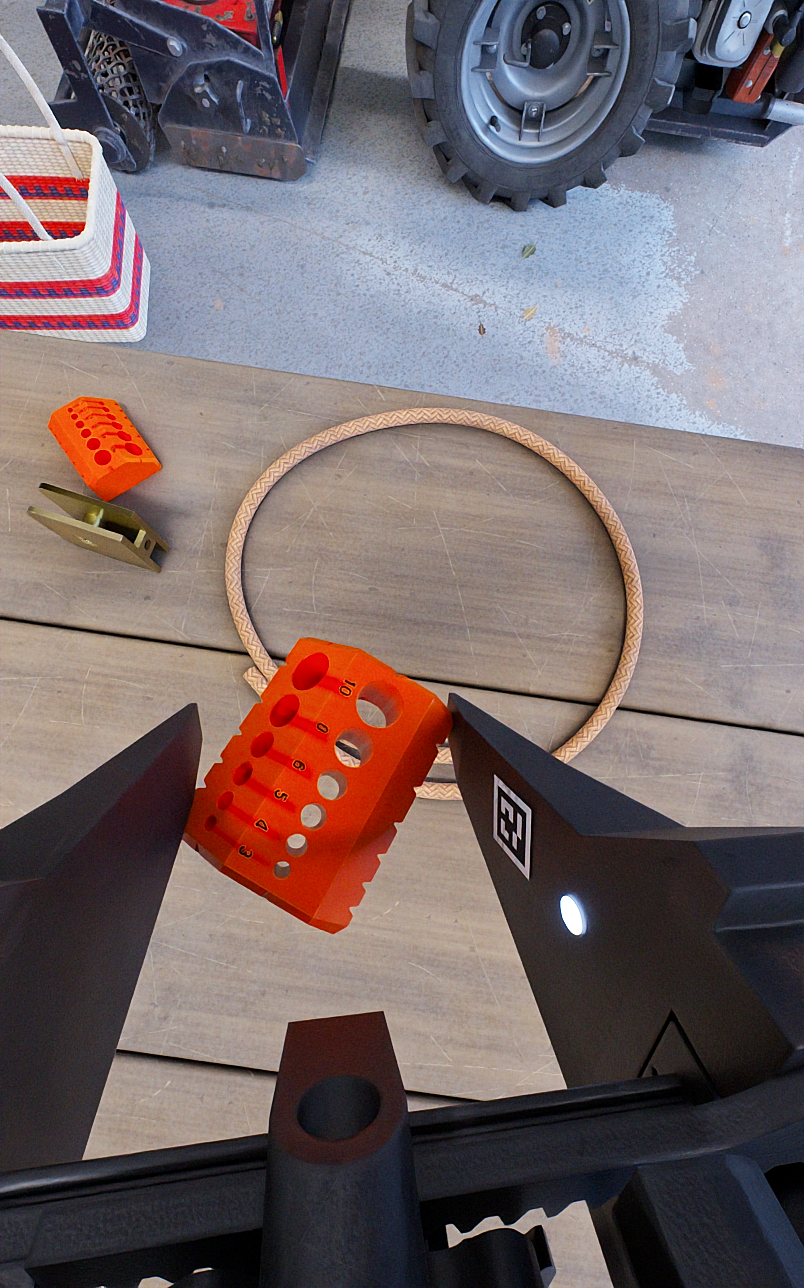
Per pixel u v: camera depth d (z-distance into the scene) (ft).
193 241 4.286
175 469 1.113
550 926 0.283
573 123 3.862
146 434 1.125
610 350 4.227
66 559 1.071
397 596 1.079
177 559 1.078
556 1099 0.186
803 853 0.178
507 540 1.108
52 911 0.220
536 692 1.057
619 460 1.149
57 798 0.269
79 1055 0.244
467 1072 0.927
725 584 1.106
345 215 4.378
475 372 4.152
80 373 1.146
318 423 1.142
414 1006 0.944
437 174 4.481
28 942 0.206
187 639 1.051
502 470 1.136
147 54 3.707
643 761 1.034
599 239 4.415
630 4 3.136
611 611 1.087
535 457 1.144
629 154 3.943
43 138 3.428
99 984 0.259
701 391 4.186
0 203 3.803
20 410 1.126
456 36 3.375
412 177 4.468
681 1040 0.190
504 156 4.011
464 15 3.276
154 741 0.331
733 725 1.092
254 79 3.713
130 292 3.835
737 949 0.168
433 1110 0.182
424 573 1.089
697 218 4.485
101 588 1.062
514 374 4.160
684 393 4.178
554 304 4.287
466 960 0.960
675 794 1.025
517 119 3.954
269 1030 0.929
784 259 4.437
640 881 0.209
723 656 1.078
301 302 4.216
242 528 1.066
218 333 4.143
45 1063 0.220
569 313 4.276
